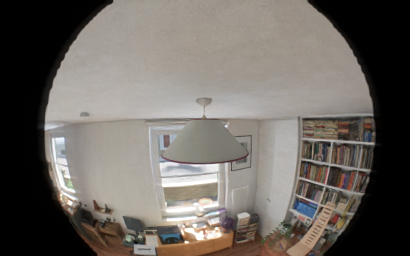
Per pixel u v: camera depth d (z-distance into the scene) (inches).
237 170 96.67
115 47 6.75
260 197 96.17
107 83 13.57
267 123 90.91
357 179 22.00
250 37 7.78
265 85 19.54
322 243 24.40
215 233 74.87
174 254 58.25
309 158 59.67
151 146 81.87
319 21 2.63
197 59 11.87
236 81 18.65
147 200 76.11
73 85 9.00
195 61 12.30
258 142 101.98
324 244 20.48
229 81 18.75
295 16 3.77
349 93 12.26
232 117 82.30
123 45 6.96
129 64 10.51
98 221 55.88
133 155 73.40
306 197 55.86
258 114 63.80
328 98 20.19
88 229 40.51
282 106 37.82
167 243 59.19
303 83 15.75
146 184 76.16
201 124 26.79
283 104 34.43
